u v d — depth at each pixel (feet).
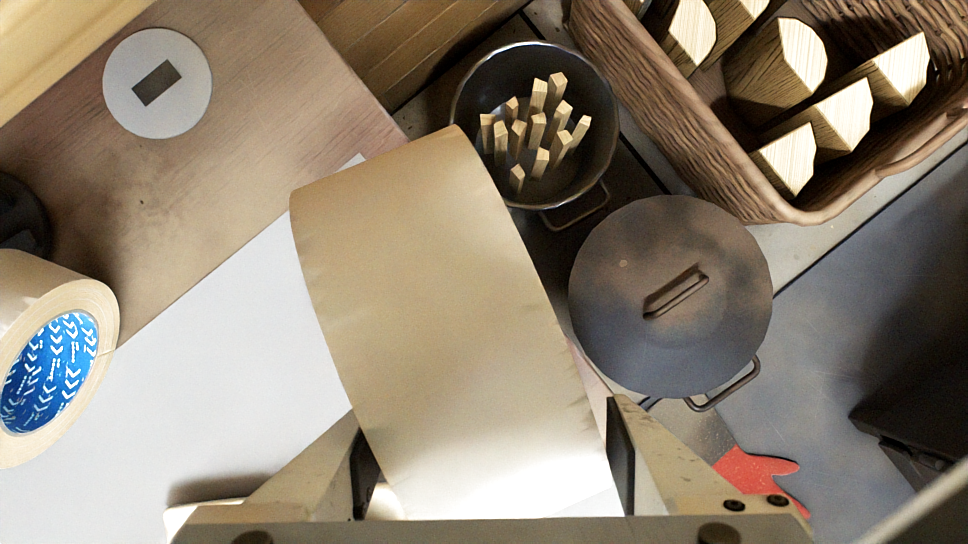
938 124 2.993
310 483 0.476
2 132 1.592
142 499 1.582
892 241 3.928
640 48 3.042
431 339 0.529
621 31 3.134
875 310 3.929
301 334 1.576
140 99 1.578
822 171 3.643
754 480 3.922
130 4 0.381
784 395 3.937
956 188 3.922
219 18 1.584
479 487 0.562
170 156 1.586
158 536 1.581
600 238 3.109
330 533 0.353
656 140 3.877
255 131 1.583
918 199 3.926
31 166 1.591
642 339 3.061
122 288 1.588
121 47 1.581
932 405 3.303
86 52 0.389
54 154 1.590
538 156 3.290
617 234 3.098
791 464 3.904
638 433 0.541
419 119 4.008
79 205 1.589
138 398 1.582
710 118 3.008
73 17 0.360
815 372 3.935
